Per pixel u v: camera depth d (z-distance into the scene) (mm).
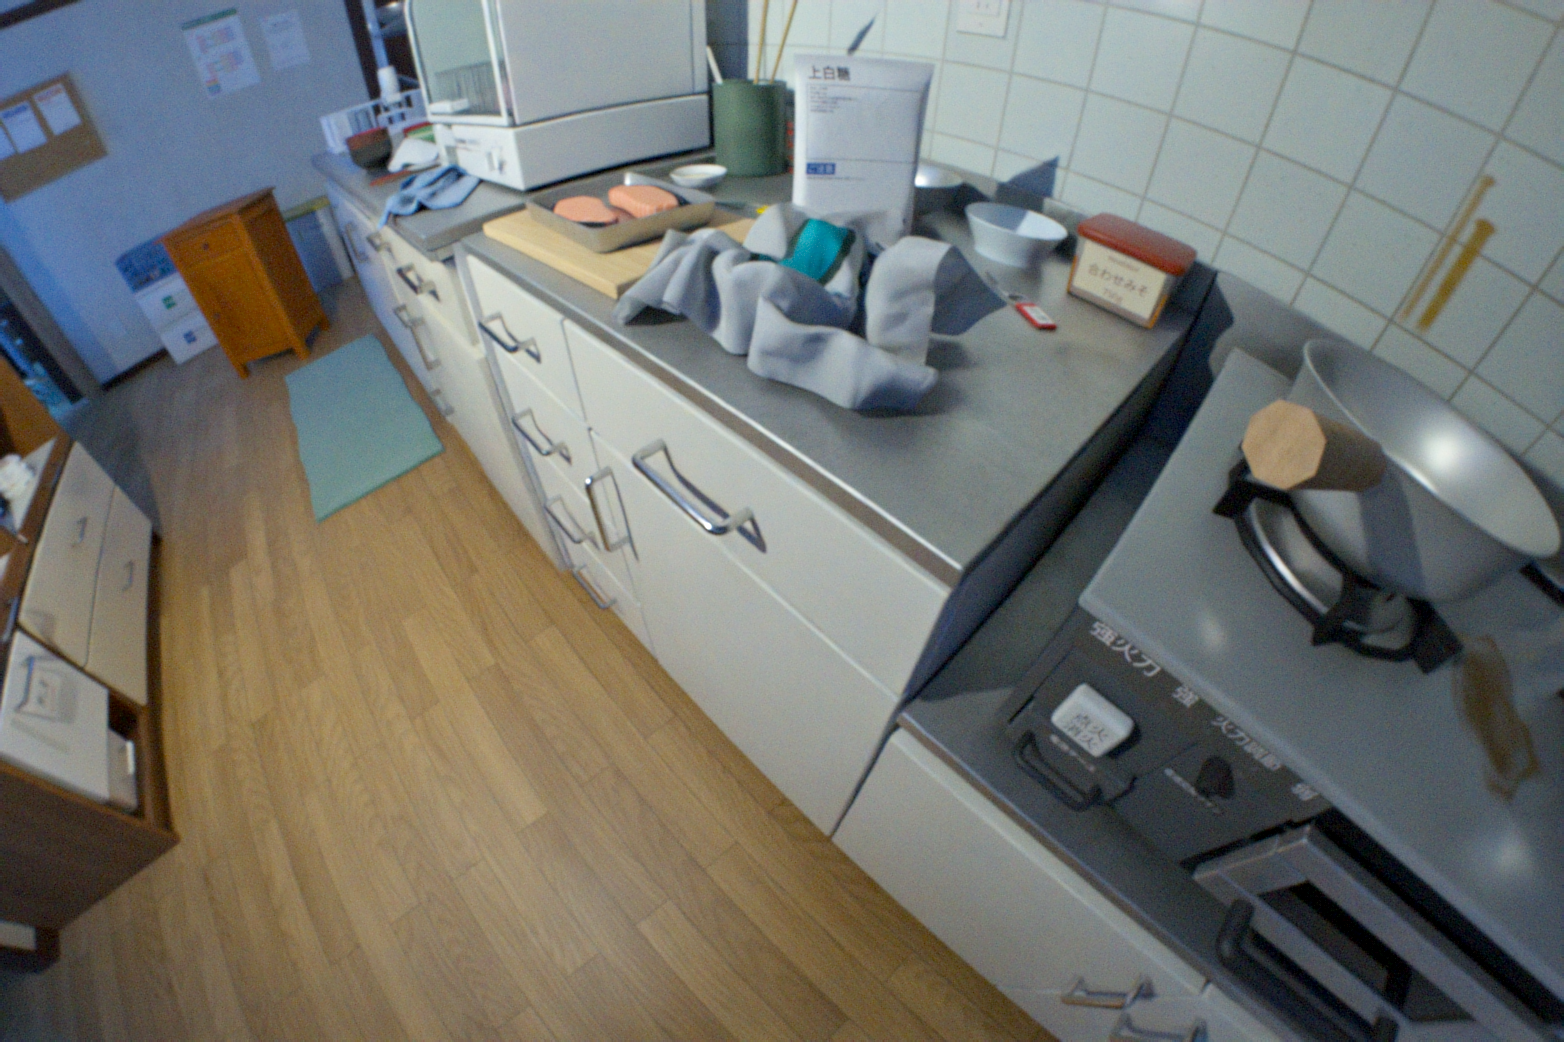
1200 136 412
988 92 547
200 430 1682
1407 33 219
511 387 784
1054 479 327
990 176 619
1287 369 461
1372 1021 188
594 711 1042
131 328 1978
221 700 970
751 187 714
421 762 943
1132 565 270
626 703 1056
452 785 920
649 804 929
